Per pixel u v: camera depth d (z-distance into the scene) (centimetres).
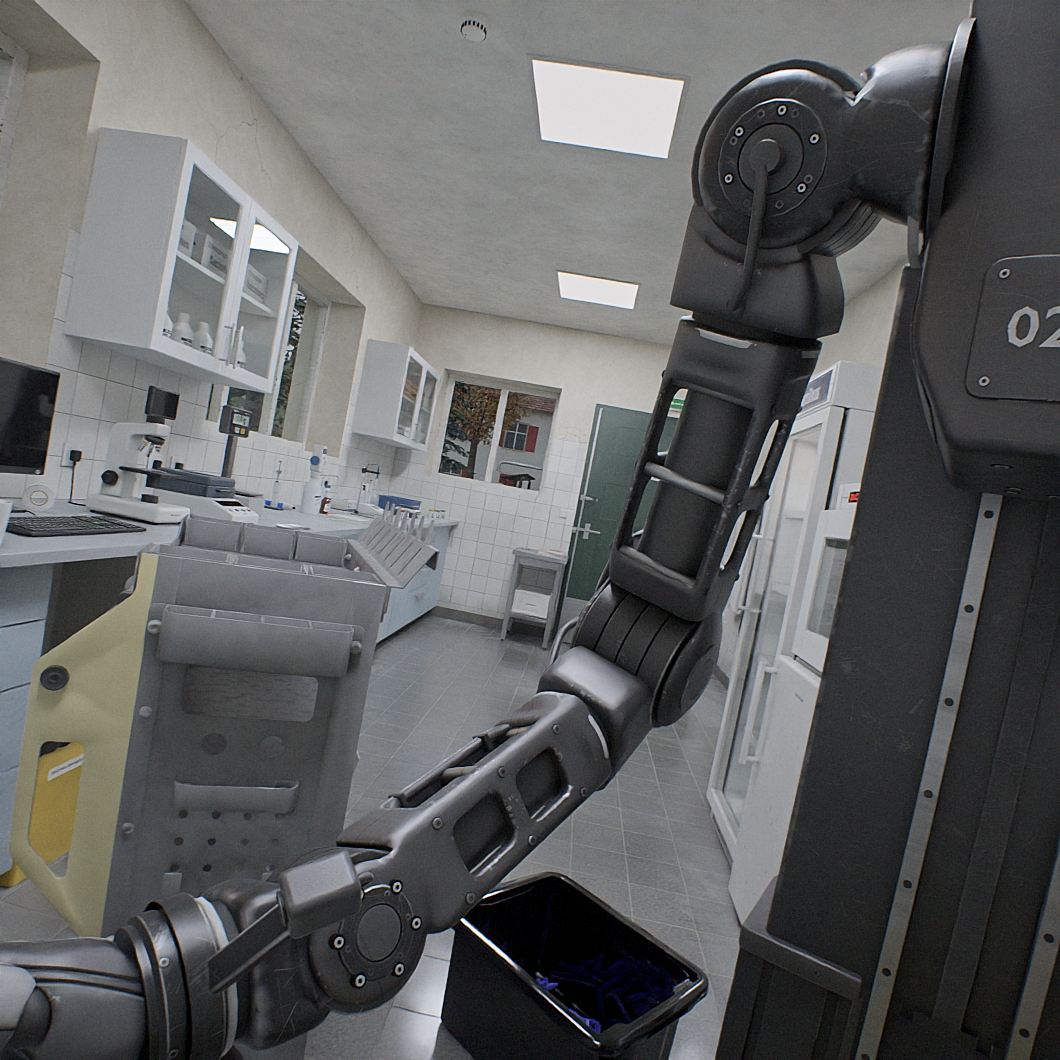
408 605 528.0
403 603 510.8
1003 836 41.7
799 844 48.1
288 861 32.6
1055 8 28.1
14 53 217.1
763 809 212.8
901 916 43.7
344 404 502.8
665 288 475.5
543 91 270.5
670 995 151.7
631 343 624.3
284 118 332.7
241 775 103.7
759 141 34.3
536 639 625.1
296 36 264.5
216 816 129.5
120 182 226.5
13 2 194.8
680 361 41.3
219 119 289.1
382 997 29.0
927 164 30.7
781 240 35.7
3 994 21.4
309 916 23.3
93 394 249.1
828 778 47.4
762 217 34.3
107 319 227.7
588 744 41.0
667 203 348.8
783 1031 47.3
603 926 166.4
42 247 223.8
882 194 32.2
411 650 497.9
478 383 661.8
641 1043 127.8
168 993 24.0
